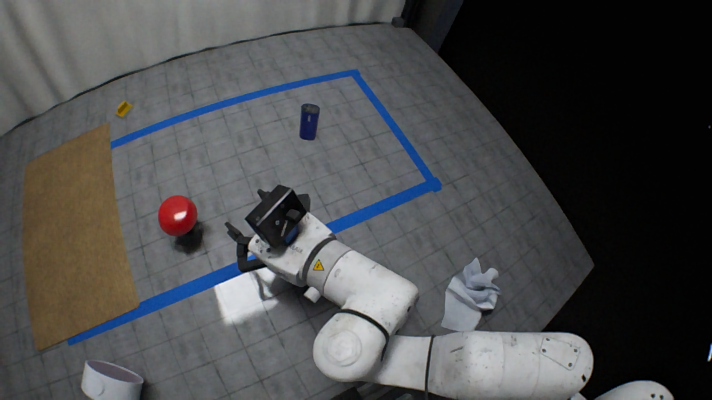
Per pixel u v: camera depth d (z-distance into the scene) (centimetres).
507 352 26.6
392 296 32.4
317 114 64.8
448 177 77.3
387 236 65.4
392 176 73.2
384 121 81.4
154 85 70.2
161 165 60.2
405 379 35.2
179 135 64.9
